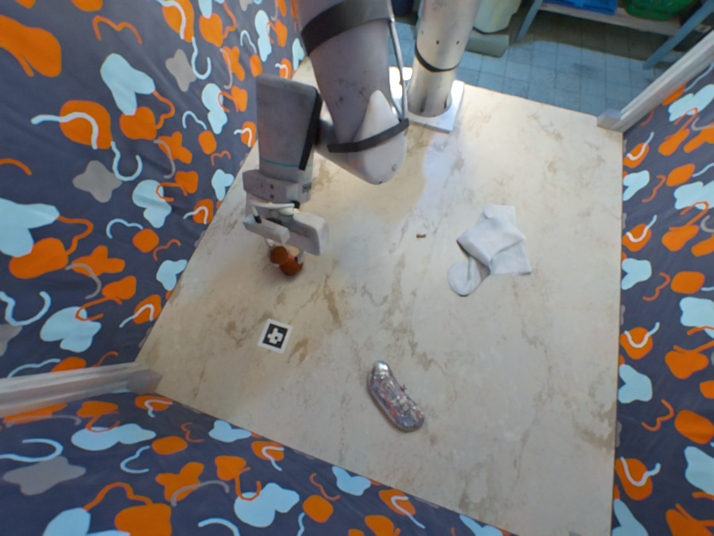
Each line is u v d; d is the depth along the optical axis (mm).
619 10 1689
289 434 485
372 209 629
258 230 445
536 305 557
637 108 630
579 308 555
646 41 1924
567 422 489
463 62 1848
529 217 621
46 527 213
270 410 497
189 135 489
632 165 634
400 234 608
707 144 475
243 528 279
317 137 413
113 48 335
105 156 366
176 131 460
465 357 525
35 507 225
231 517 288
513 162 670
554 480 461
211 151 553
